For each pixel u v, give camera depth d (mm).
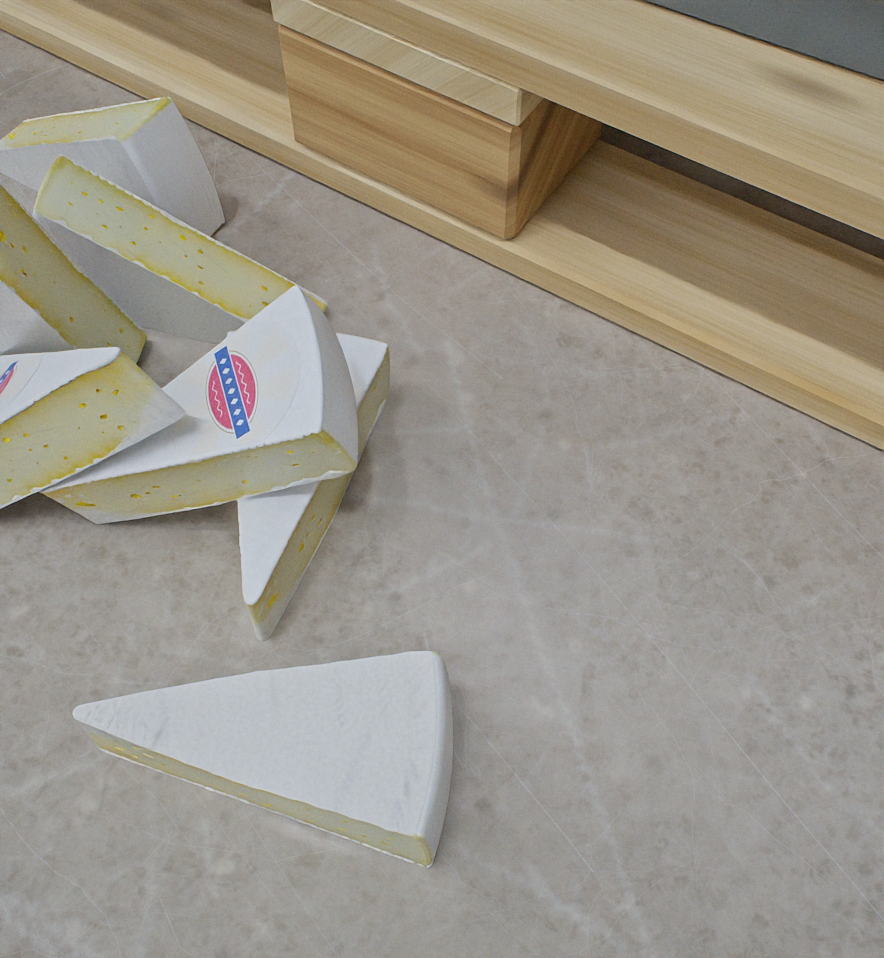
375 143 599
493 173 564
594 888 447
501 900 445
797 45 487
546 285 605
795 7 474
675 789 468
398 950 436
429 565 524
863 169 454
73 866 454
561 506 540
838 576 519
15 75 707
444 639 504
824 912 442
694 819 461
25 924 442
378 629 507
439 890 447
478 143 554
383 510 539
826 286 582
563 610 511
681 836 458
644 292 581
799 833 458
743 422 564
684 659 498
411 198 619
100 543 531
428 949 436
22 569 524
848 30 470
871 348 560
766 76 484
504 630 506
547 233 603
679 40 497
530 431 563
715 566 522
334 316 603
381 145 597
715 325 569
